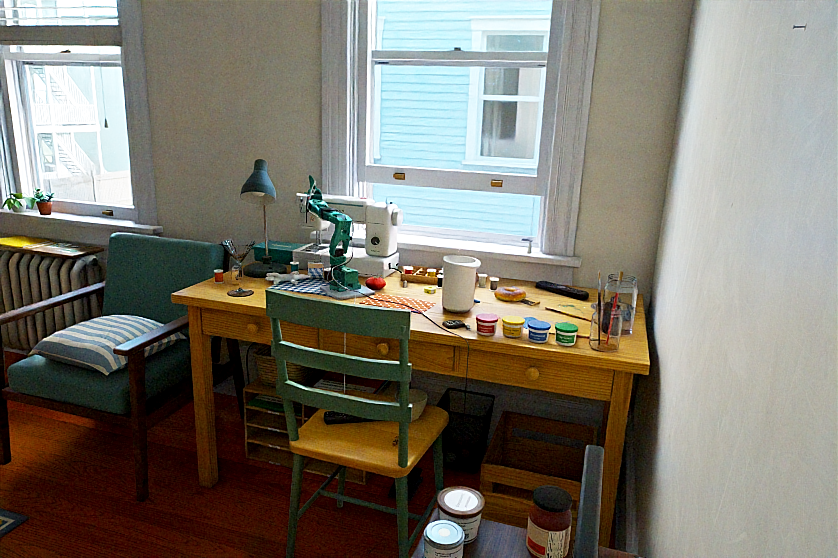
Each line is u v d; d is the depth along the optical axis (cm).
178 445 252.1
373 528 207.0
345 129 246.4
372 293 210.8
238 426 268.6
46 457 240.2
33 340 299.7
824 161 53.5
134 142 279.8
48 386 219.1
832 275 48.3
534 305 207.2
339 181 253.2
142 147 279.1
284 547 196.5
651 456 159.1
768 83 78.6
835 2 55.9
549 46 221.7
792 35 69.6
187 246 251.5
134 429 209.7
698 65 162.2
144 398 210.0
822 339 48.8
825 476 44.8
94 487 222.9
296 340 198.3
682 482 106.4
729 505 71.8
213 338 259.5
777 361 60.0
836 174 50.2
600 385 170.7
